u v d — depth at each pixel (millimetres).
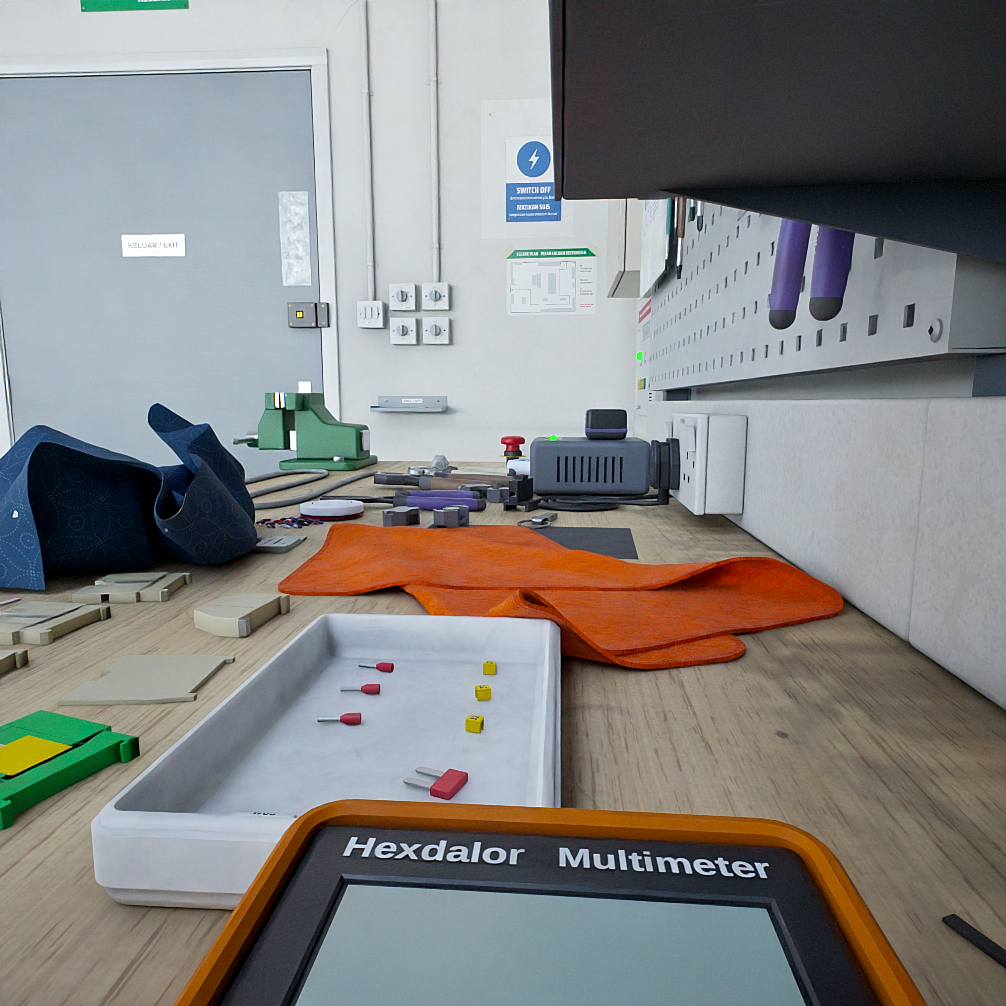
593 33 153
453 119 2291
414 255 2361
